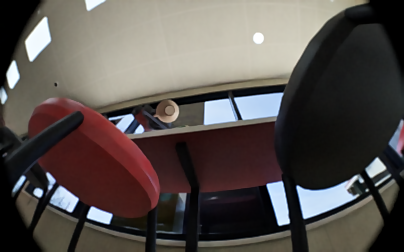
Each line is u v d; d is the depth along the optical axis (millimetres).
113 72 2063
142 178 205
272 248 414
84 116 157
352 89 109
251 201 782
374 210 326
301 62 126
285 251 387
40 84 2048
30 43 1443
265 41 1788
